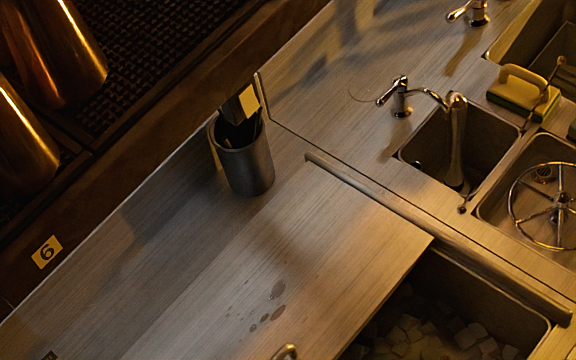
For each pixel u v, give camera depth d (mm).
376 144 1178
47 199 824
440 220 1099
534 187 1117
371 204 1104
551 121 1160
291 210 1116
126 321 1079
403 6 1316
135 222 1096
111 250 1085
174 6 945
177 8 940
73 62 846
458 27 1277
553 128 1153
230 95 943
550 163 1134
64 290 1048
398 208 1093
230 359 1012
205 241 1129
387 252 1063
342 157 1174
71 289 1059
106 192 857
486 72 1222
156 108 877
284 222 1107
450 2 1308
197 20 926
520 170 1164
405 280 1208
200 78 891
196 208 1160
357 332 1015
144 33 934
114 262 1103
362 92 1232
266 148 1104
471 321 1155
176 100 879
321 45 1237
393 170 1151
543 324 1014
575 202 1136
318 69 1264
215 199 1164
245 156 1078
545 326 1011
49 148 824
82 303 1092
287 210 1117
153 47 920
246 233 1106
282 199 1127
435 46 1262
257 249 1090
